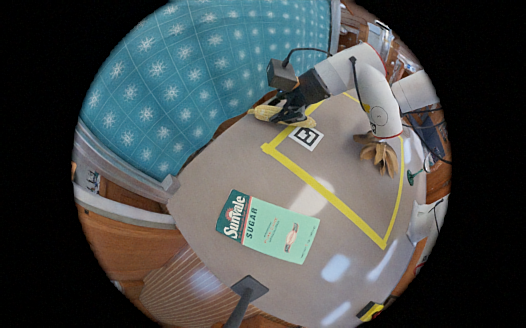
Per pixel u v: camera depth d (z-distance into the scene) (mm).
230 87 277
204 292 610
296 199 247
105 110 54
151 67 92
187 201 265
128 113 112
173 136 244
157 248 507
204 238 223
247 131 340
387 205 196
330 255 181
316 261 180
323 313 93
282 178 270
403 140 274
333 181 253
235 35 161
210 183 281
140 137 164
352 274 141
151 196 208
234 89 289
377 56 60
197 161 314
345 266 158
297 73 411
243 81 291
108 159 82
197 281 672
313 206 235
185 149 300
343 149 286
